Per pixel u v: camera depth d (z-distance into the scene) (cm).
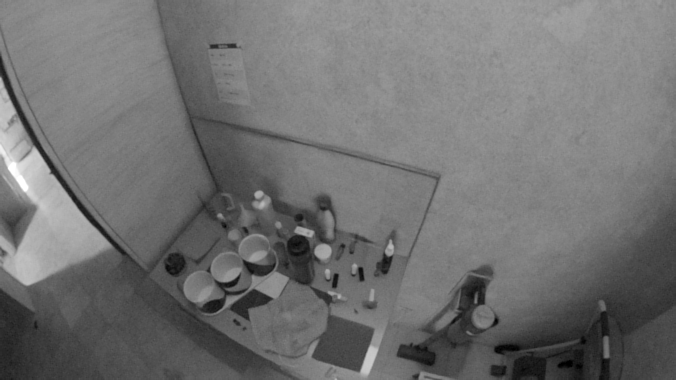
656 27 17.4
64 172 49.2
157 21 64.5
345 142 73.3
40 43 30.2
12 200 183.6
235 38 62.7
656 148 30.5
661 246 40.2
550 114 43.4
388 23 46.9
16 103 70.8
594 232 53.8
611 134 37.1
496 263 80.7
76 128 50.3
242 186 110.3
